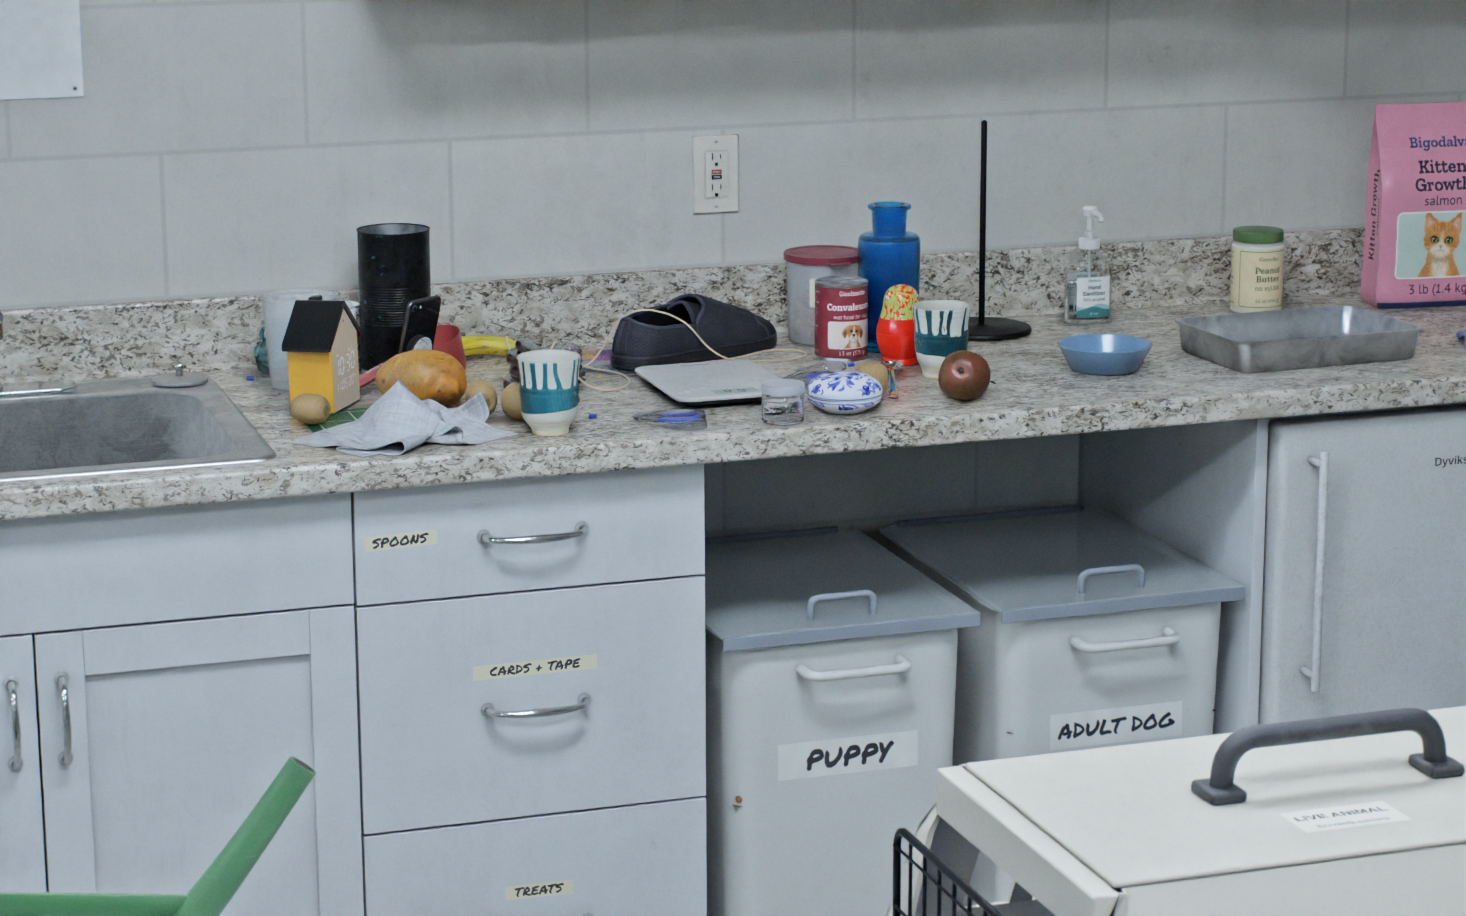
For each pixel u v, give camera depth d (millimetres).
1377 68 4990
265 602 3970
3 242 4368
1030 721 4395
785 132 4698
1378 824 1903
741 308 4606
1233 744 1939
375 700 4044
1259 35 4912
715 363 4422
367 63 4476
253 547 3950
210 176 4440
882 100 4736
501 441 4043
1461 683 4551
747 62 4656
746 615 4300
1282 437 4376
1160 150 4900
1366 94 4993
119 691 3943
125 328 4426
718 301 4572
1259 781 1978
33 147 4354
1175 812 1924
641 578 4125
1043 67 4808
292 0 4424
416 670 4053
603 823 4182
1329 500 4416
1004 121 4806
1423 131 4872
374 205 4523
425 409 4054
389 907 4111
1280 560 4414
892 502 4882
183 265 4454
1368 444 4417
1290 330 4658
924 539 4684
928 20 4732
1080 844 1871
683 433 4084
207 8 4389
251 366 4488
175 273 4453
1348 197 5022
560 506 4068
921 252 4809
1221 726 4564
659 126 4634
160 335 4444
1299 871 1846
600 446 4031
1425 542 4481
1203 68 4893
